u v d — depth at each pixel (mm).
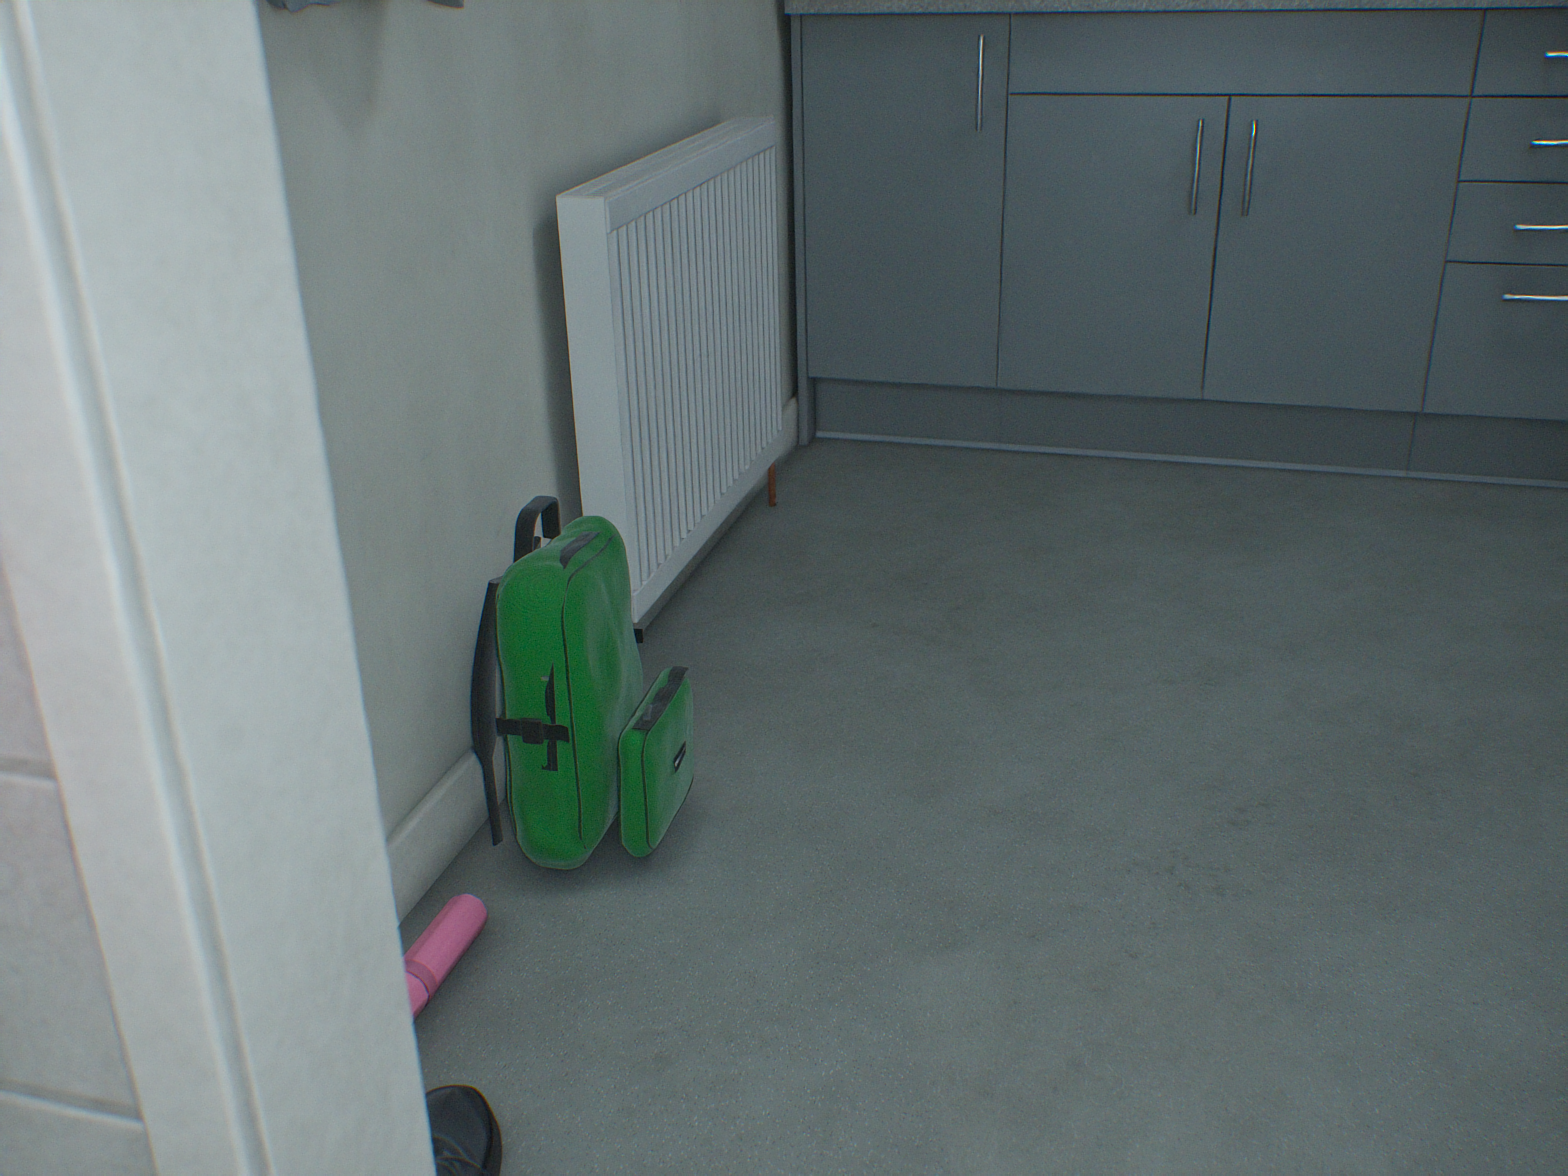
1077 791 1975
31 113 610
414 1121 997
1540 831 1867
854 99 2935
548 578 1692
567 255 1964
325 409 1534
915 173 2959
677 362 2229
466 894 1719
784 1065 1524
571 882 1818
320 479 821
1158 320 2942
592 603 1741
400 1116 978
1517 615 2417
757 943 1703
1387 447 2982
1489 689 2198
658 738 1783
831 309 3117
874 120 2940
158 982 781
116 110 647
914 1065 1519
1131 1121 1443
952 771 2027
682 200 2188
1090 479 3024
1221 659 2303
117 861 752
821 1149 1420
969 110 2883
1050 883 1793
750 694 2238
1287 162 2765
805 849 1869
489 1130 1406
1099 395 3100
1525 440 2906
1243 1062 1512
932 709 2183
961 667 2300
